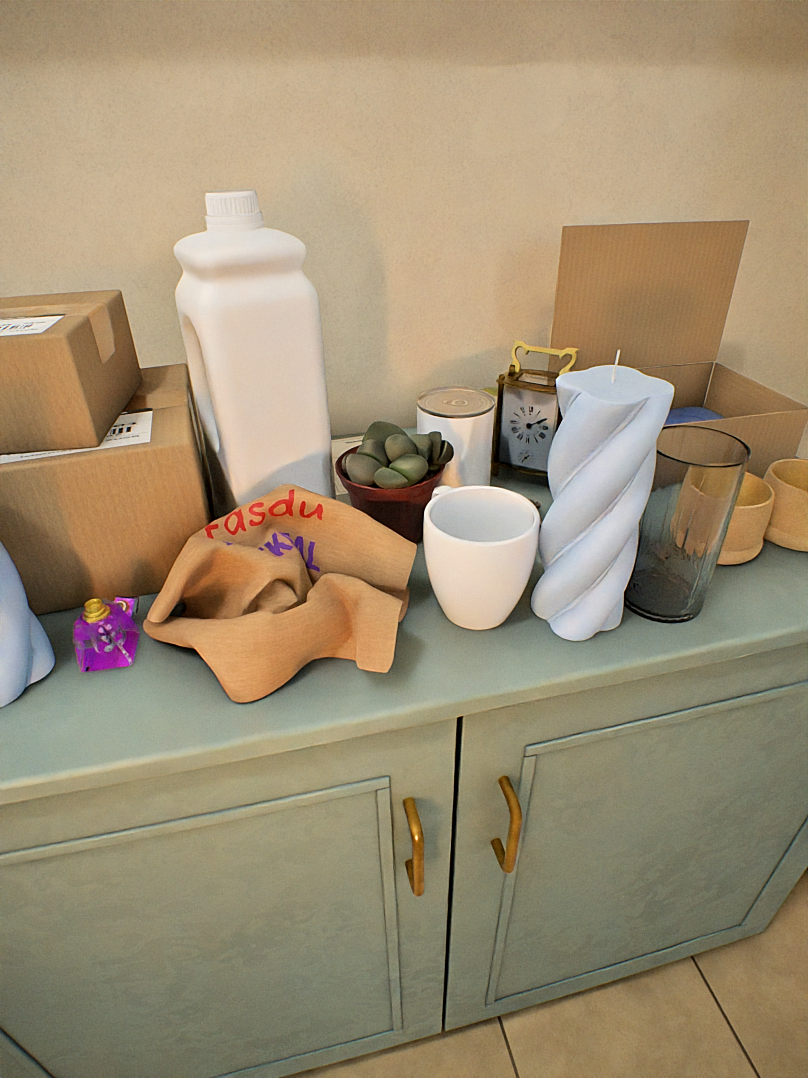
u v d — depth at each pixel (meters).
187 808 0.455
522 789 0.537
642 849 0.665
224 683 0.442
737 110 0.750
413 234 0.745
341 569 0.514
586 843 0.627
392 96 0.663
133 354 0.591
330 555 0.514
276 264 0.501
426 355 0.831
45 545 0.500
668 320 0.769
